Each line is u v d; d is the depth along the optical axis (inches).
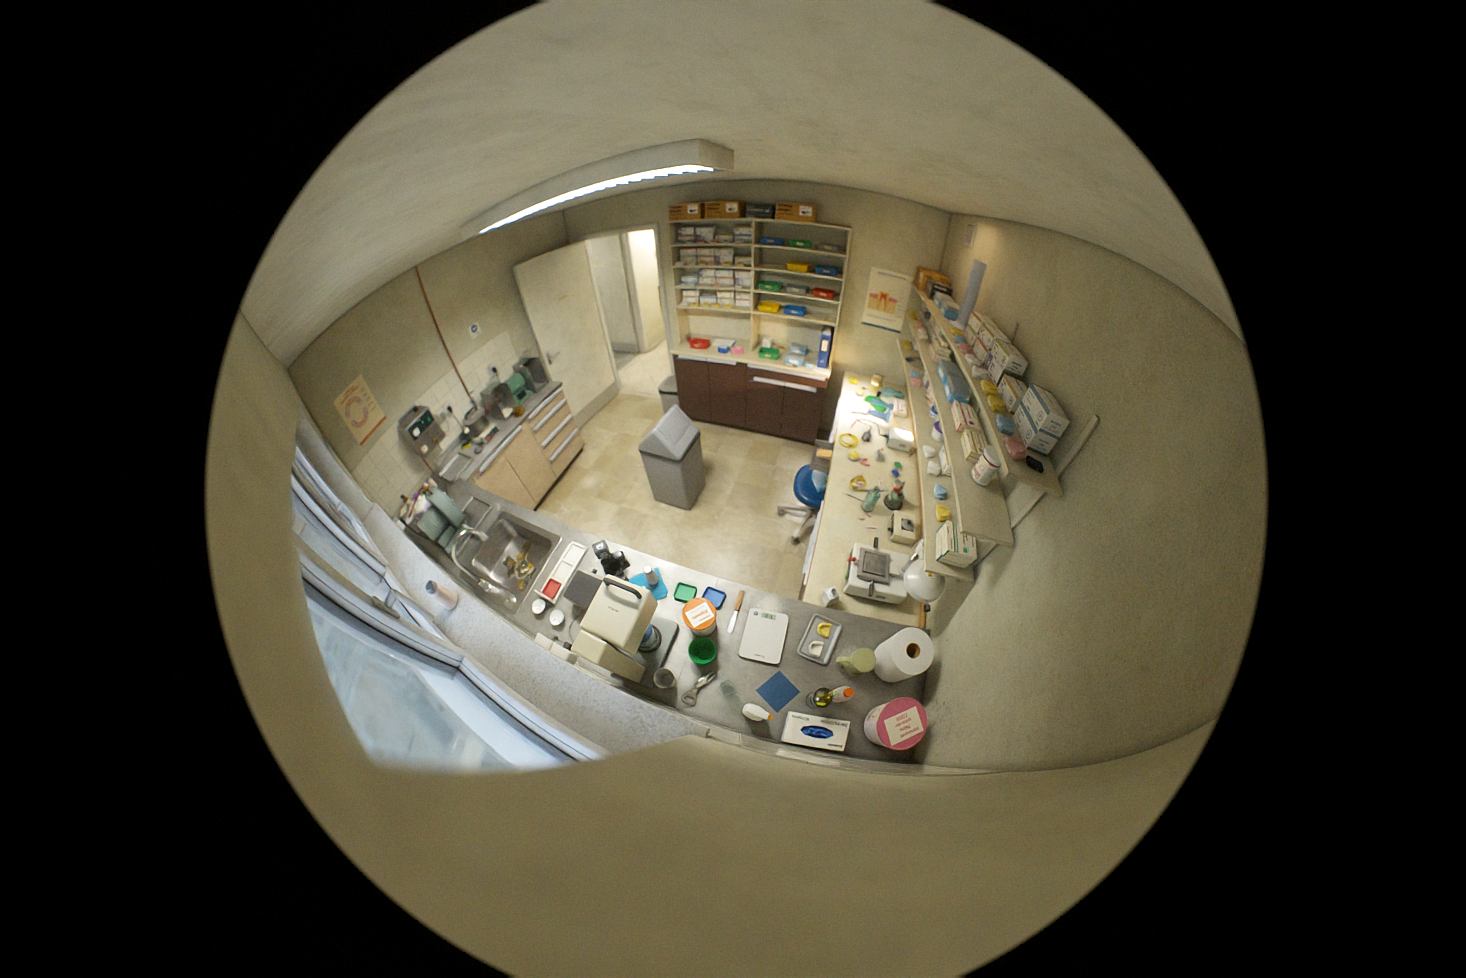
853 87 6.17
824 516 69.51
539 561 65.15
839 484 75.30
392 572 27.96
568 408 111.07
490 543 61.91
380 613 11.95
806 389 107.03
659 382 162.77
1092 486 18.44
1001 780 11.46
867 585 54.23
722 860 2.76
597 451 129.69
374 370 45.19
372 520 33.49
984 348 38.56
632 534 103.83
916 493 73.36
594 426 140.71
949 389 49.22
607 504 111.78
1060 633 18.52
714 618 46.05
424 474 72.30
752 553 99.38
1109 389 15.58
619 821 3.14
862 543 64.96
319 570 7.14
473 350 78.54
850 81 5.56
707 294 104.25
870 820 5.82
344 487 28.13
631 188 66.32
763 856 3.13
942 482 50.64
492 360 87.76
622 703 22.51
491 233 62.80
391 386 52.74
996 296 39.41
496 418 90.02
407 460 64.63
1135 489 12.33
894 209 62.73
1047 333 25.85
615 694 22.96
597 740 20.19
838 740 36.35
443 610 25.96
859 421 90.57
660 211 82.58
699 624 45.48
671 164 22.59
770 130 16.96
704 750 14.49
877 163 24.45
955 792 9.68
